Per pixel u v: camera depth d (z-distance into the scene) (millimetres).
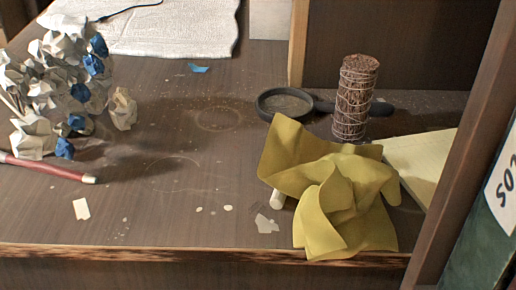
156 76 670
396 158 504
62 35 473
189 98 620
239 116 585
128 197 458
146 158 510
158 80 661
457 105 613
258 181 480
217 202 453
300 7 573
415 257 346
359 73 481
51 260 441
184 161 507
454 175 281
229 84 655
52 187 469
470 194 289
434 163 497
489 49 241
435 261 332
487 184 267
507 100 245
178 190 467
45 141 445
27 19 1623
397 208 451
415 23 583
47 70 471
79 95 483
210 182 478
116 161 505
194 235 417
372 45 603
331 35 595
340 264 417
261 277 452
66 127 538
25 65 443
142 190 467
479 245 271
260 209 446
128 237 415
